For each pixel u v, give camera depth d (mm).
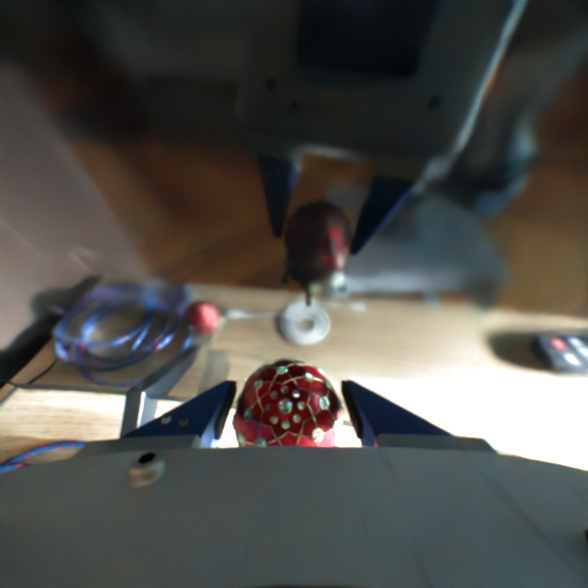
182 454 68
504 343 166
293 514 54
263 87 93
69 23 95
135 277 174
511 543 53
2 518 60
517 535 54
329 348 199
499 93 88
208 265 156
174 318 200
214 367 248
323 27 82
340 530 51
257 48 87
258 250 143
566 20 81
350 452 68
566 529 57
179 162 116
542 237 117
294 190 117
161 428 96
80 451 84
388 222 121
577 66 85
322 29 83
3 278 193
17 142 123
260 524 52
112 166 122
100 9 91
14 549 55
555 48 83
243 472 62
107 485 61
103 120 110
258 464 64
